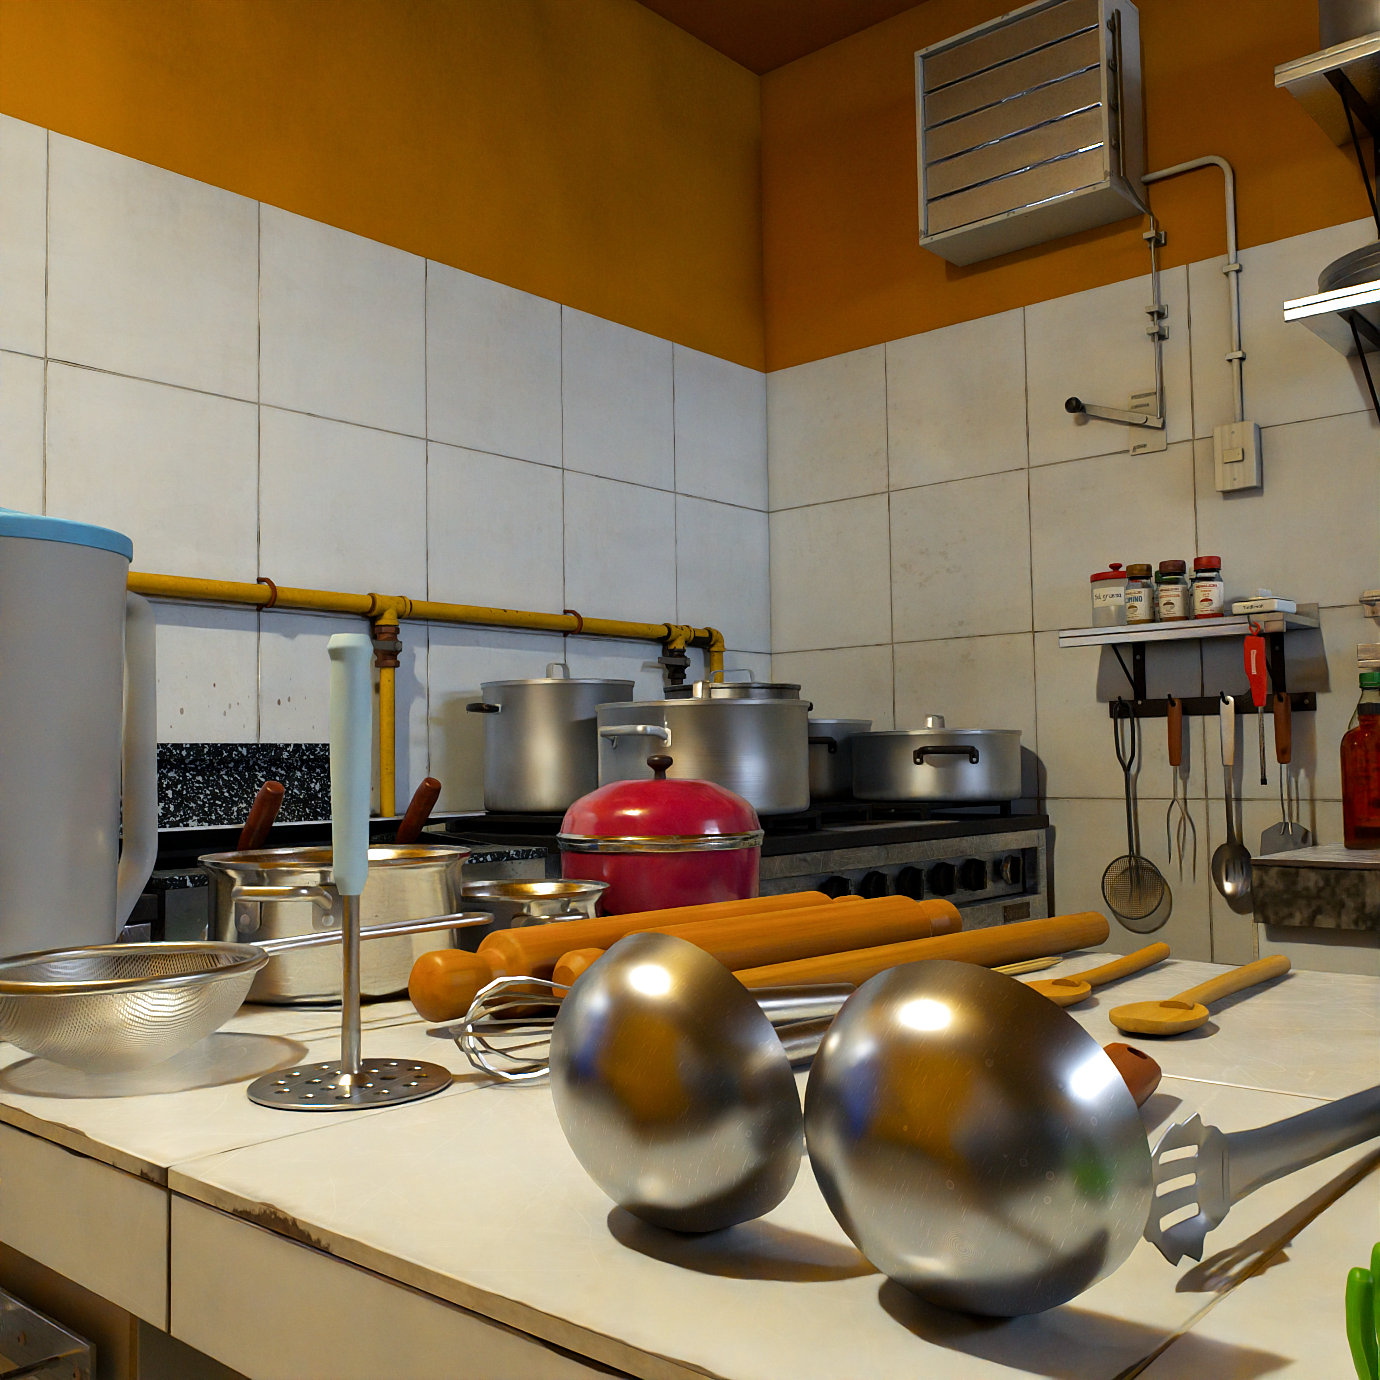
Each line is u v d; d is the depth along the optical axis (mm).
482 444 2453
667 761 1107
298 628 2143
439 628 2358
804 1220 408
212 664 2028
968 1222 306
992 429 2717
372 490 2264
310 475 2174
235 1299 442
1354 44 1971
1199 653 2424
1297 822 2303
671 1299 349
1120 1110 311
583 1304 347
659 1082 367
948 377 2789
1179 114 2485
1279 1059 610
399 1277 384
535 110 2602
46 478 1853
